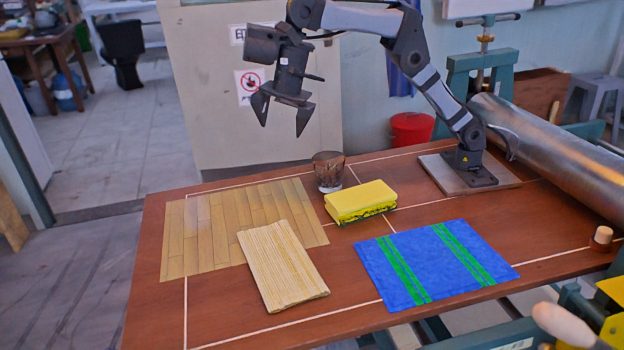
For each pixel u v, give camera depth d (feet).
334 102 7.722
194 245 2.987
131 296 2.603
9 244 7.764
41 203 7.910
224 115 7.611
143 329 2.379
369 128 8.975
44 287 6.737
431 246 2.819
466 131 3.281
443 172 3.569
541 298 5.118
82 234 7.891
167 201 3.514
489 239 2.867
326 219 3.168
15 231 7.554
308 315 2.392
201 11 6.702
